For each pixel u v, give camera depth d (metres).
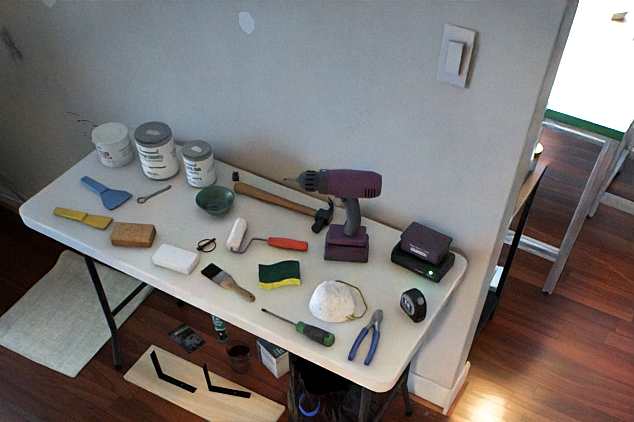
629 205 2.672
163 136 1.706
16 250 2.696
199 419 2.213
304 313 1.505
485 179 1.468
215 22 1.540
